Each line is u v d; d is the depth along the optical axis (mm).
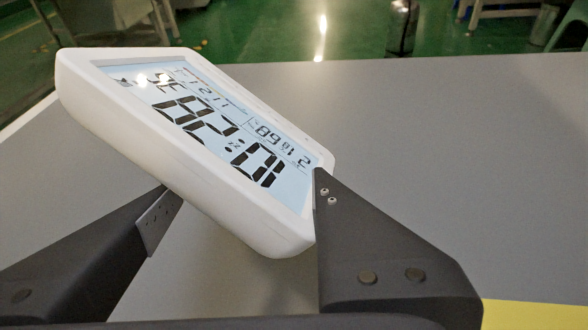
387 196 302
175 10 3555
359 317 59
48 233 306
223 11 3486
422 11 2891
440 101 415
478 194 293
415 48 2311
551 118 367
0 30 3754
